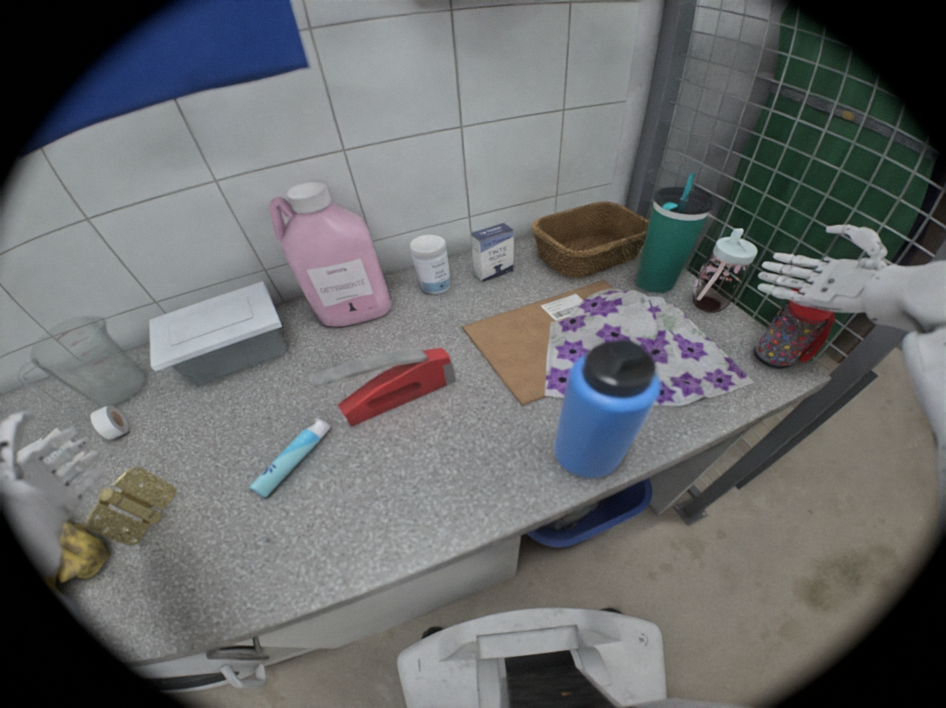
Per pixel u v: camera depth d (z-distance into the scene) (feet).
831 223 2.575
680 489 3.867
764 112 2.600
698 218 2.170
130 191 1.893
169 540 1.687
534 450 1.936
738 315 2.486
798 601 3.709
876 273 1.496
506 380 2.207
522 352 2.339
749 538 4.210
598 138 2.766
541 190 2.922
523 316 2.540
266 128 1.956
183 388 2.285
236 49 1.132
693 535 4.286
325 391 2.230
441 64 2.044
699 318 2.482
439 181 2.567
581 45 2.222
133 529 1.643
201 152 1.910
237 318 2.193
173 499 1.822
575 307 2.575
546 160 2.748
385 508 1.776
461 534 1.687
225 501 1.814
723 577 3.962
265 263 2.513
